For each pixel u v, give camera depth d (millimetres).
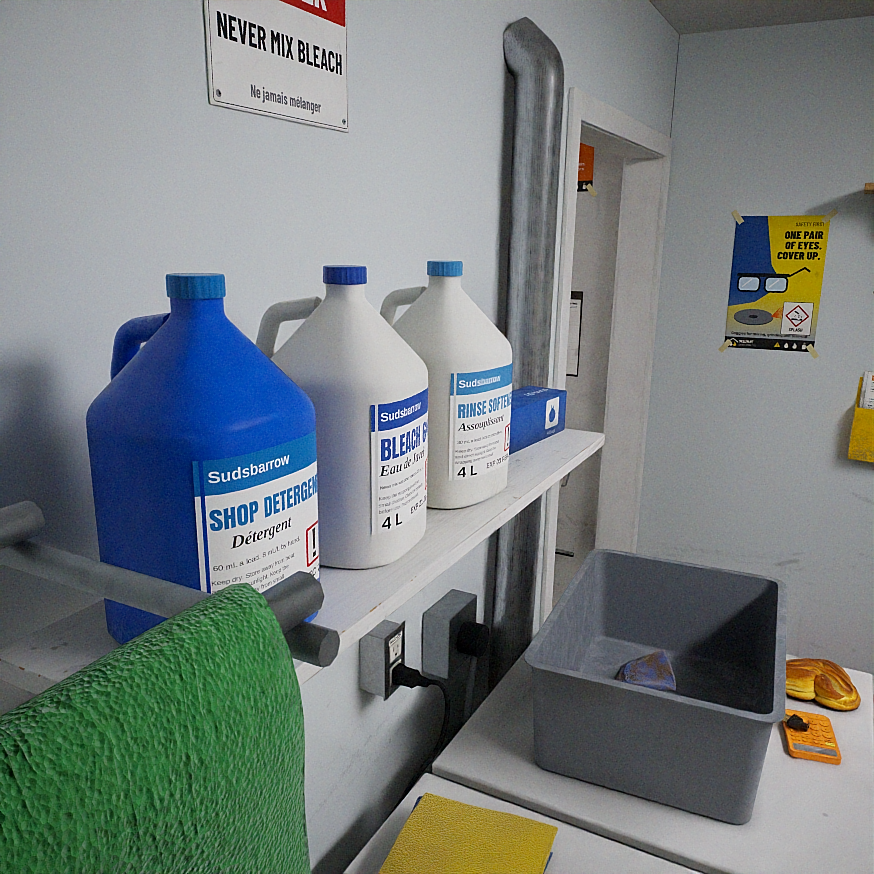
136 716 264
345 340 749
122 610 612
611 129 1991
